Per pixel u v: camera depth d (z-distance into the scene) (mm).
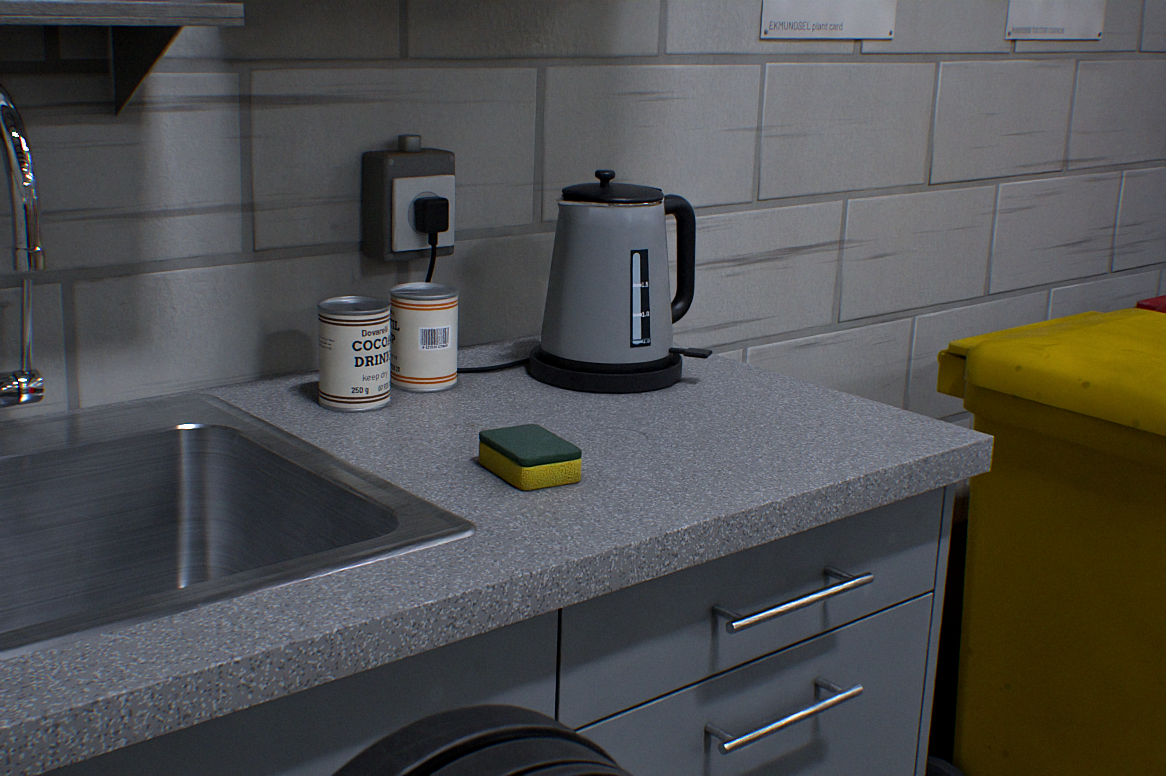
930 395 2561
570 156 1905
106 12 1265
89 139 1486
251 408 1562
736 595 1401
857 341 2391
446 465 1404
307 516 1387
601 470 1407
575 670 1278
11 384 1400
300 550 1402
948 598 2747
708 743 1423
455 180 1794
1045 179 2649
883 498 1455
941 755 2723
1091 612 2068
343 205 1697
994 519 2164
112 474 1448
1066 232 2733
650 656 1339
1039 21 2521
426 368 1636
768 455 1471
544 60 1845
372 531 1303
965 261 2541
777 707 1484
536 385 1690
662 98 1989
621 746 1340
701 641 1382
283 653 1022
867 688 1583
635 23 1928
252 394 1613
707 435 1528
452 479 1366
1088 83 2671
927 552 1601
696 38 2006
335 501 1347
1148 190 2896
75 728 930
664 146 2011
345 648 1057
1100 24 2647
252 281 1643
